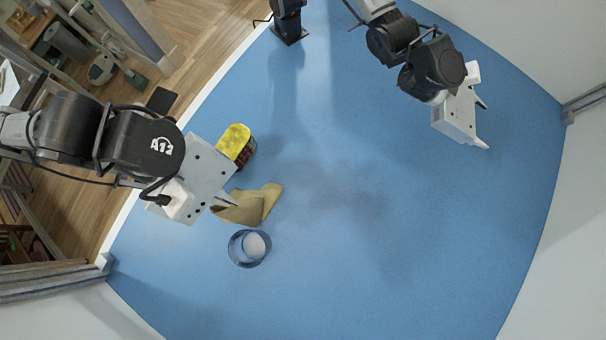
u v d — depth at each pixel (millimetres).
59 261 1128
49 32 1309
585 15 366
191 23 1762
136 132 194
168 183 260
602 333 242
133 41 1270
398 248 549
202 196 348
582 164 490
